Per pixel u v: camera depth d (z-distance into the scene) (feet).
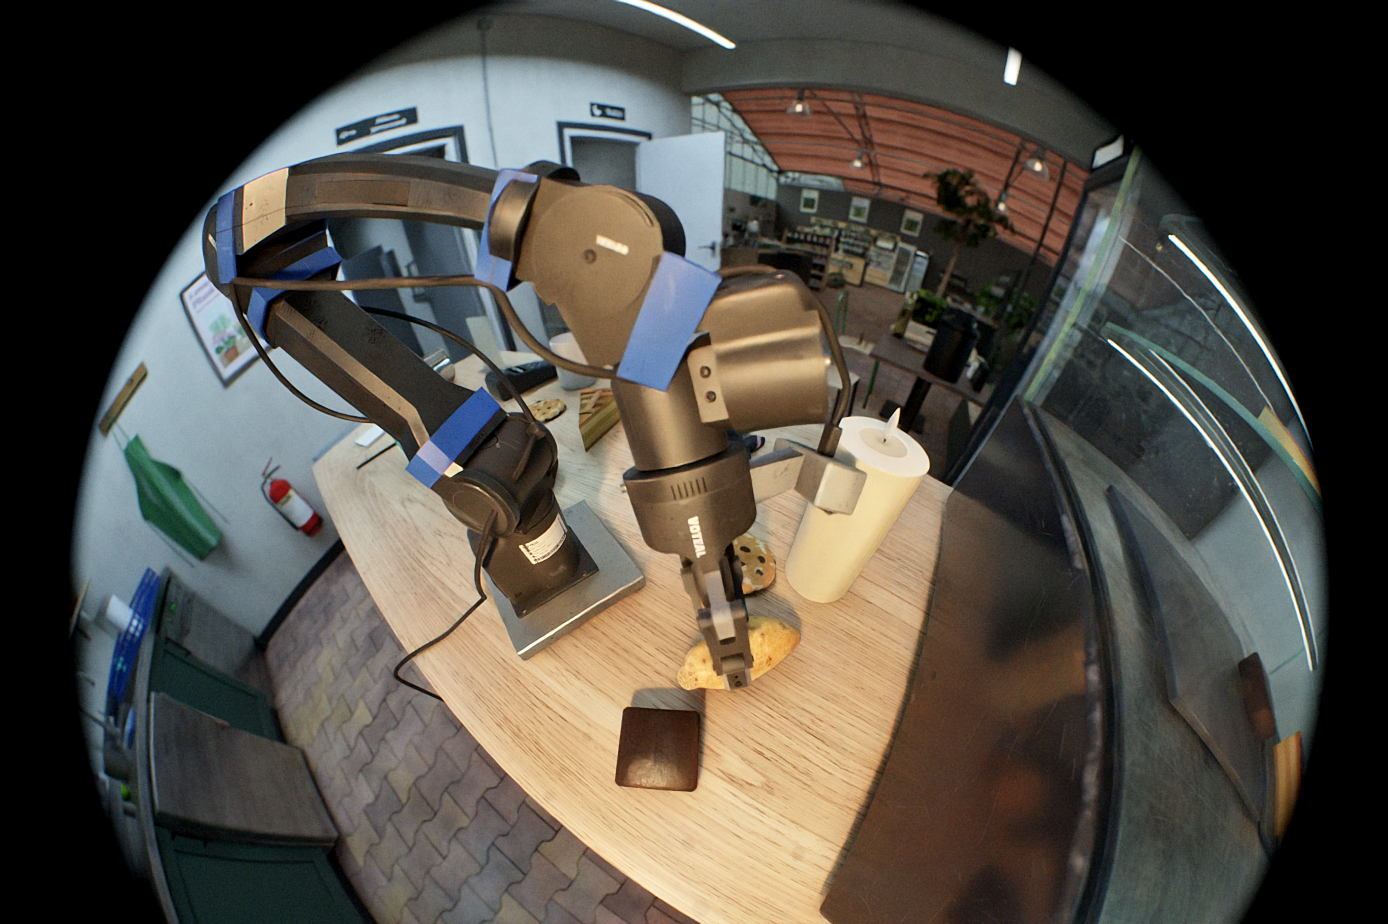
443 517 1.286
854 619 1.051
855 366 9.499
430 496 1.370
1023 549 0.570
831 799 0.770
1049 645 0.388
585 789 0.777
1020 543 0.590
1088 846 0.168
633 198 0.226
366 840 2.540
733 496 0.546
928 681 0.781
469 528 0.723
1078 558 0.381
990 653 0.558
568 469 1.430
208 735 1.253
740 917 0.618
